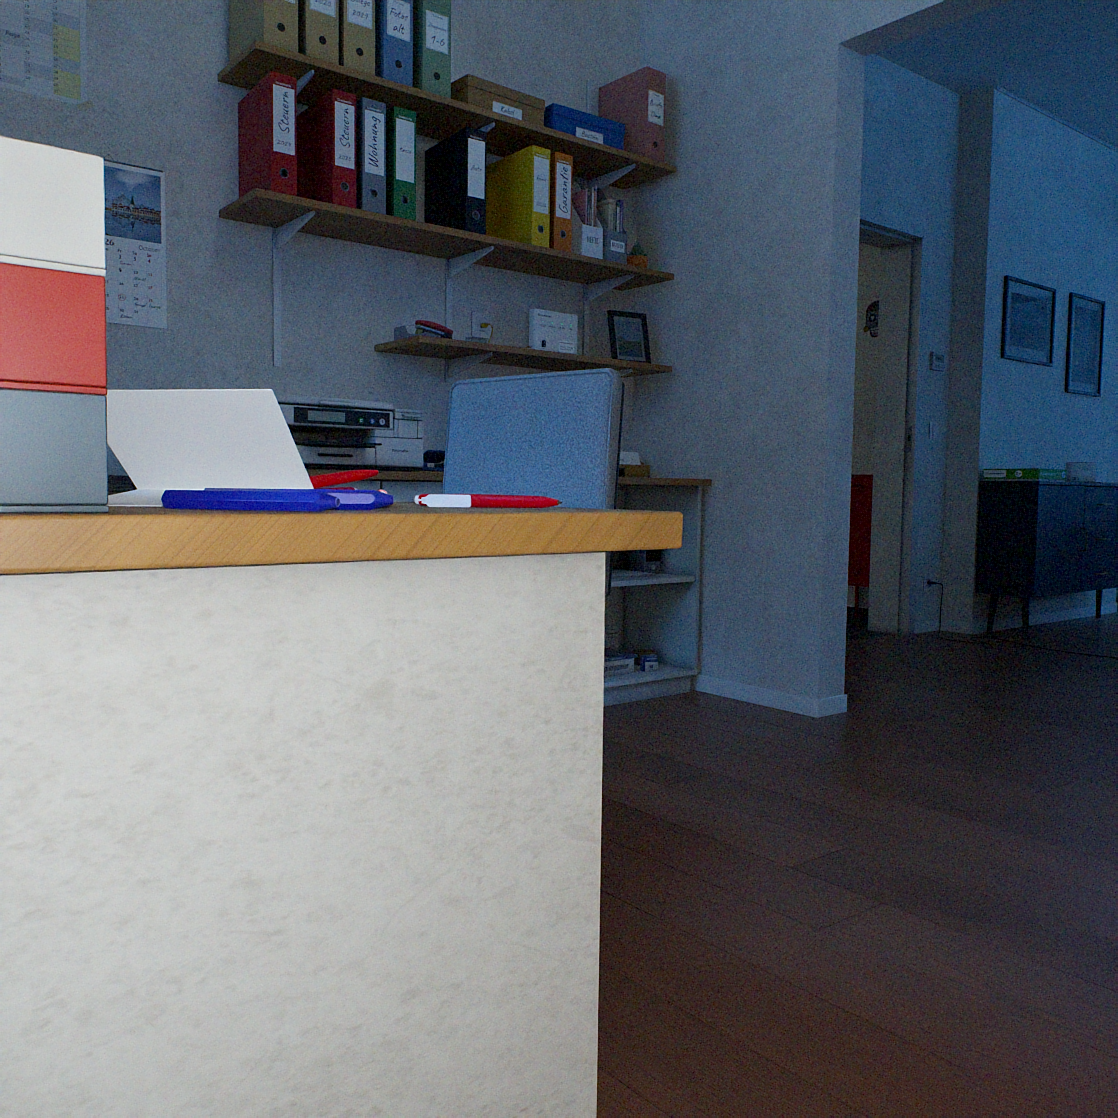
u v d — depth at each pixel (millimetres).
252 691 569
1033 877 1972
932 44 4753
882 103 4924
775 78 3403
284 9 2733
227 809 564
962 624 5431
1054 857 2082
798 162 3339
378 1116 639
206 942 561
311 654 590
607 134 3526
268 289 3044
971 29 4594
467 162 3111
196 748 551
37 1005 508
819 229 3282
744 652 3591
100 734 519
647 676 3571
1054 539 5210
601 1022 1413
